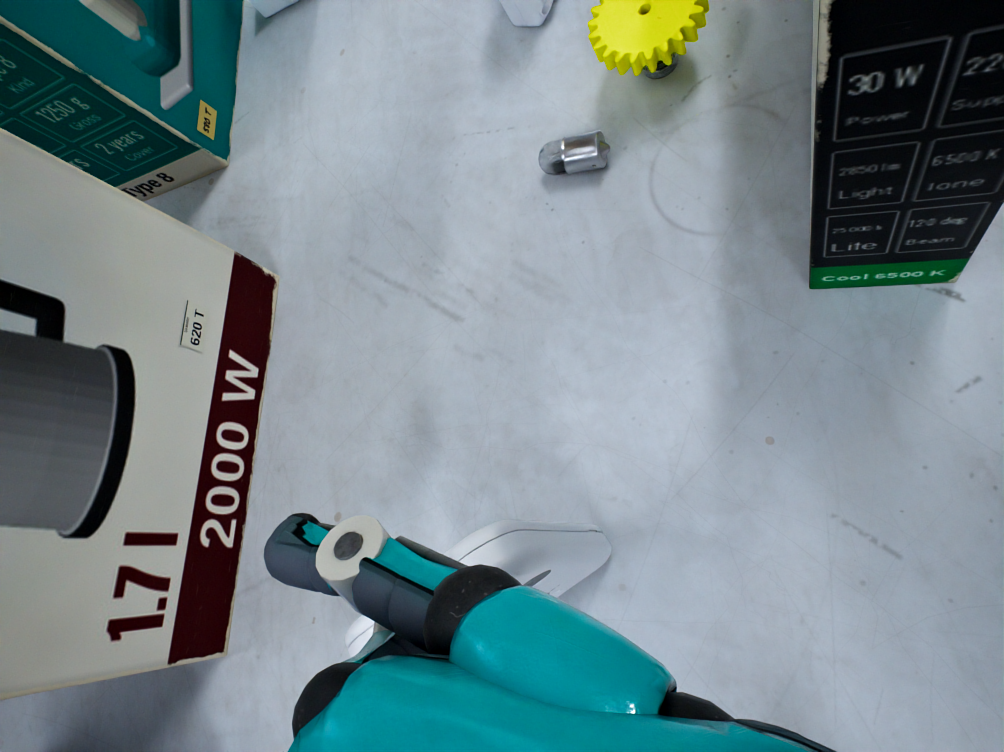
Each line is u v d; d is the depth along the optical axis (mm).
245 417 317
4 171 224
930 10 104
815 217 174
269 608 295
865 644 192
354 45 365
